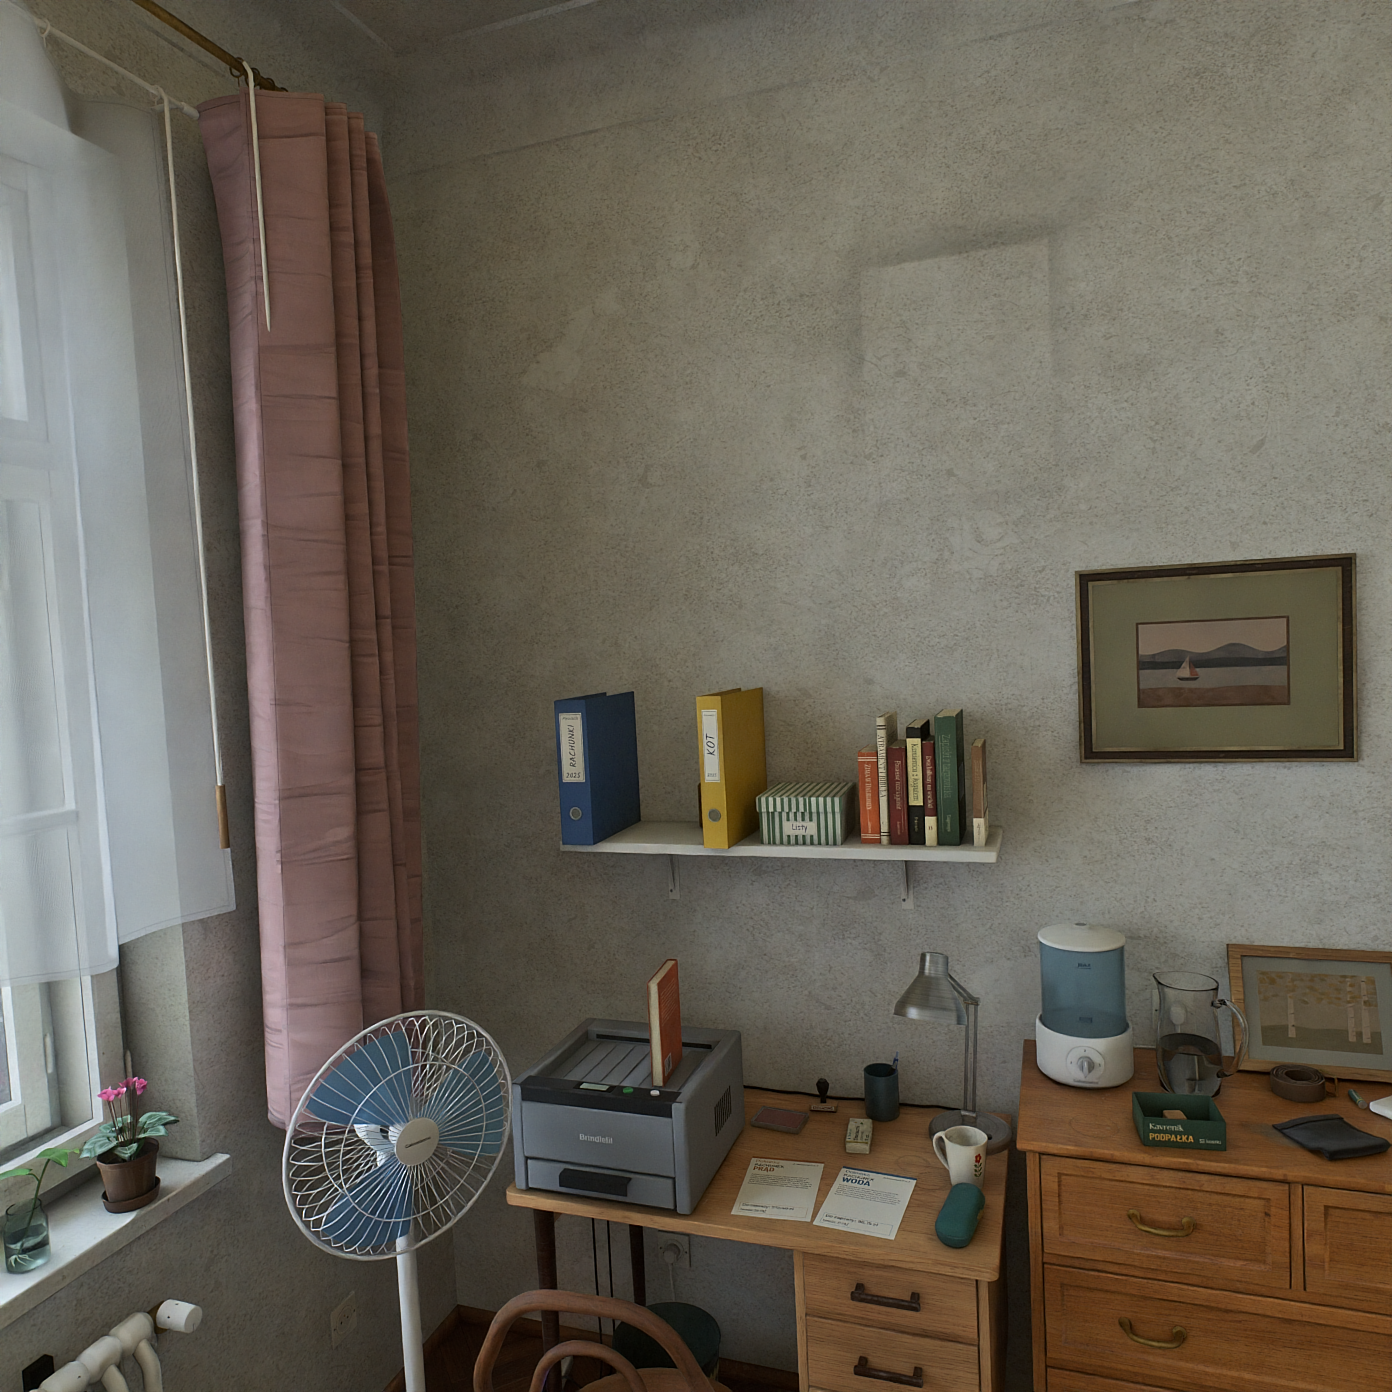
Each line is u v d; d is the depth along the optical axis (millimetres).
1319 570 1930
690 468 2357
